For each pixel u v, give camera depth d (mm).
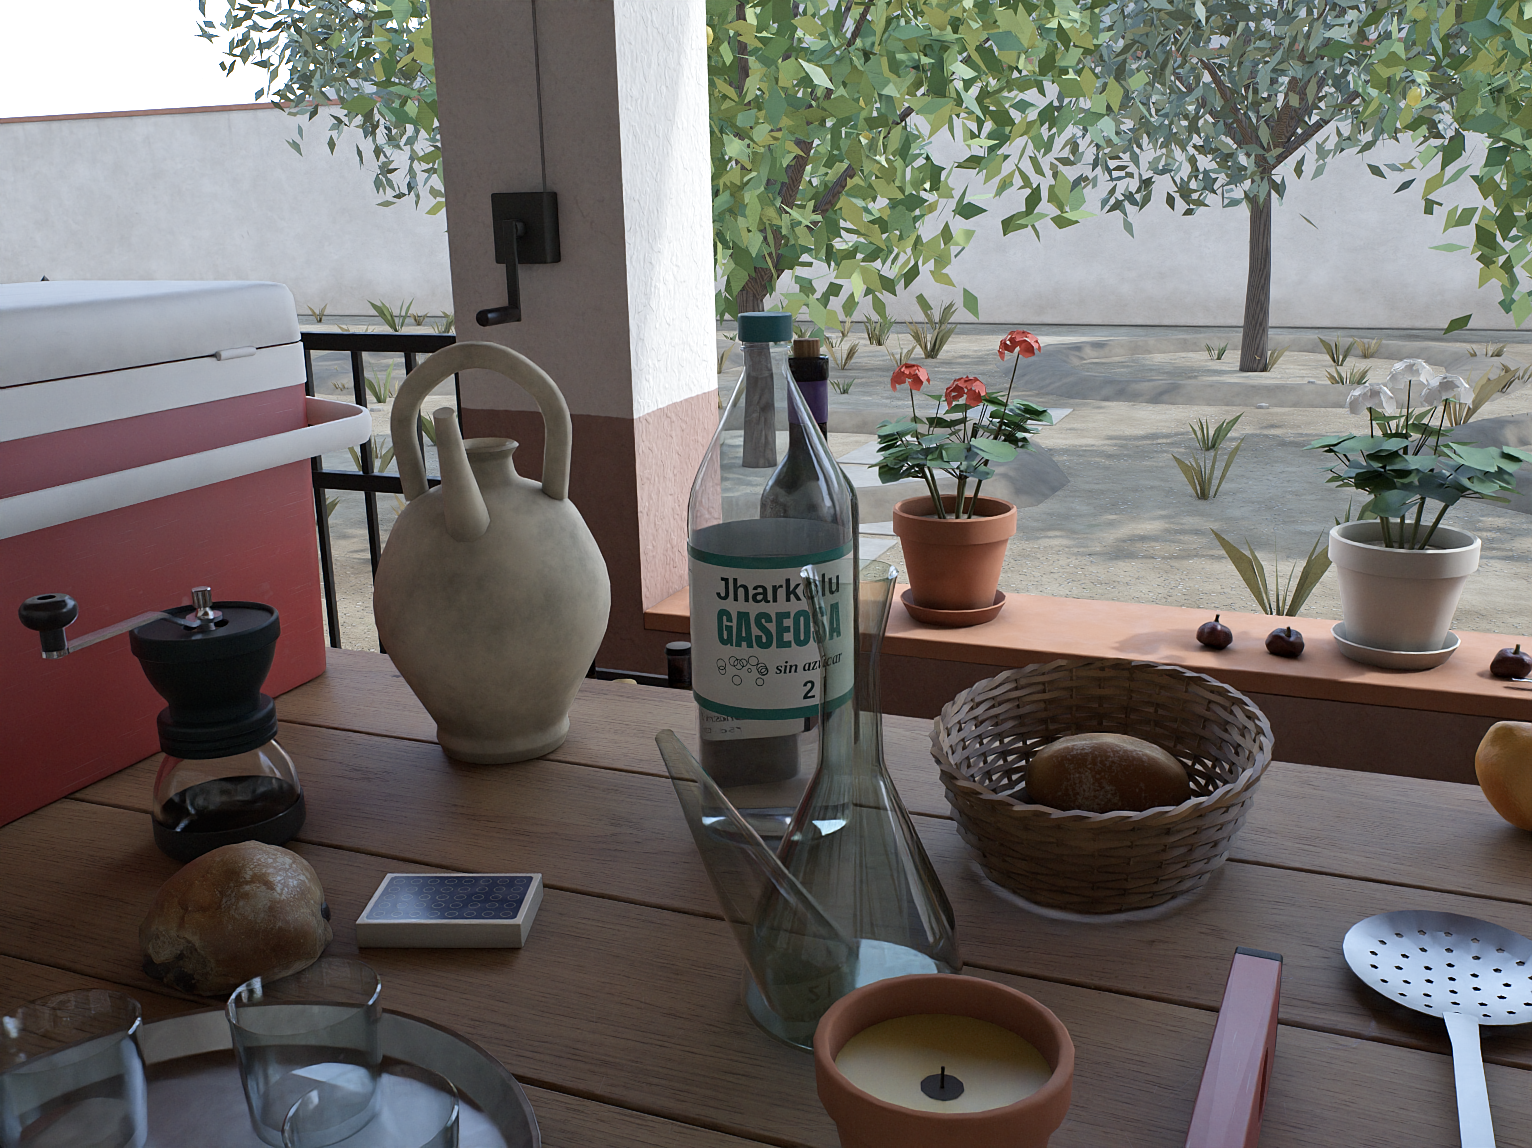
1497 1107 656
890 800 1002
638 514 2137
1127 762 931
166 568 1105
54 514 930
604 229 2041
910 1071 586
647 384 2131
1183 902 850
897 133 5025
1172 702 1014
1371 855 904
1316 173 7653
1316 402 7559
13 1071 674
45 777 1019
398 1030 709
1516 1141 633
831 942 814
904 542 2068
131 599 1076
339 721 1181
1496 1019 712
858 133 4937
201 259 15560
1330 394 7599
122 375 1047
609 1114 666
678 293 2203
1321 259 11284
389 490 2436
